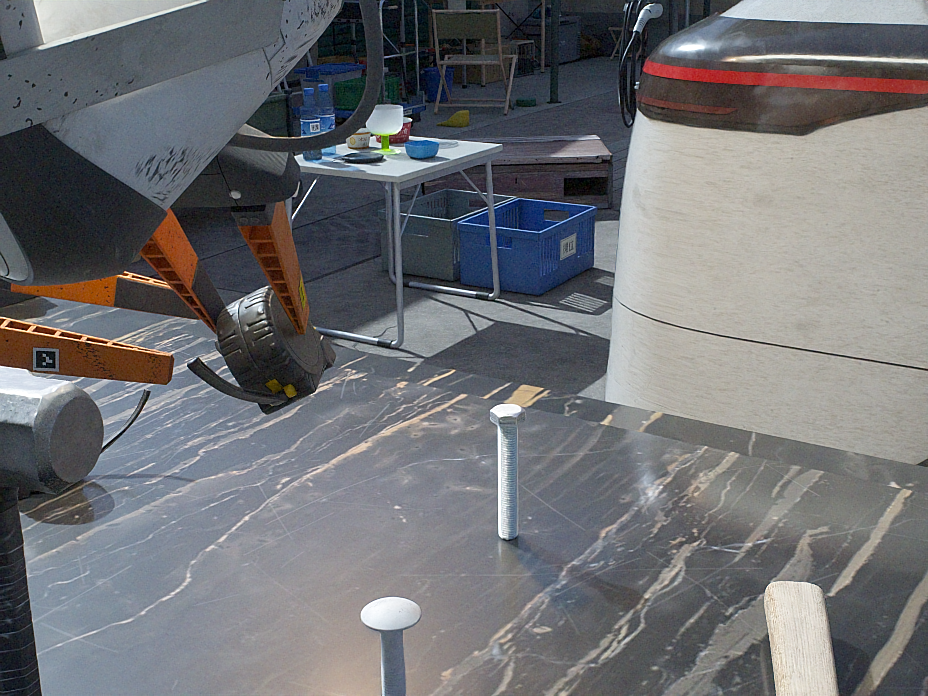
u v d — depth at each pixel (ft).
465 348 12.710
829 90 4.559
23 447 1.843
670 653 2.697
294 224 18.113
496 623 2.822
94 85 1.218
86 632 2.814
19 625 2.054
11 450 1.854
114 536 3.256
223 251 16.667
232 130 1.441
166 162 1.346
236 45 1.342
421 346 12.792
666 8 17.523
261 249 2.191
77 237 1.288
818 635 2.555
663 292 5.227
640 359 5.455
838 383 4.876
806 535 3.202
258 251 2.190
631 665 2.655
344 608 2.895
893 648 2.703
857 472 3.582
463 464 3.654
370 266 15.821
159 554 3.158
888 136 4.500
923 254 4.550
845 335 4.800
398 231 12.346
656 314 5.290
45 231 1.271
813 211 4.721
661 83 5.009
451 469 3.622
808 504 3.371
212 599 2.943
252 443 3.827
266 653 2.721
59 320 5.093
